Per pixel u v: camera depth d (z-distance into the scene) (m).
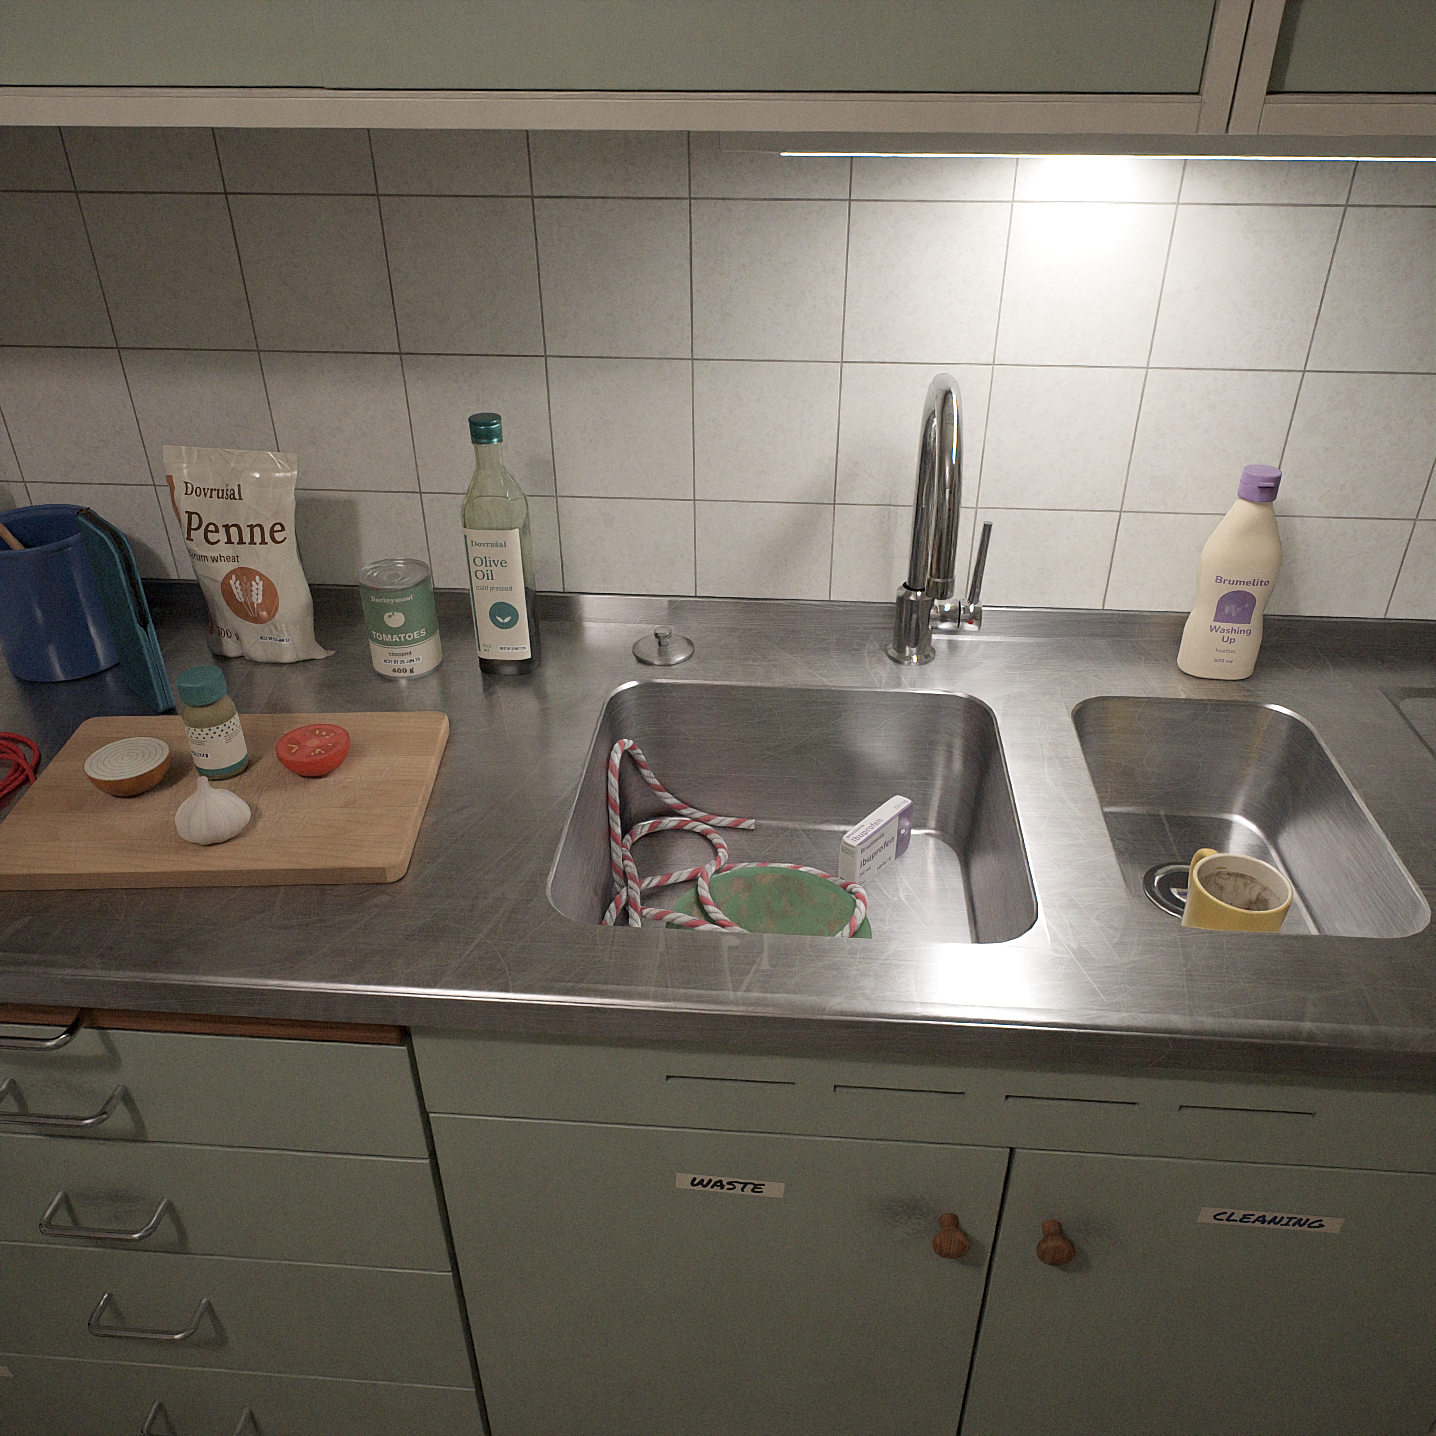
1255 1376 1.071
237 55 0.796
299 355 1.227
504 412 1.243
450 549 1.330
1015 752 1.132
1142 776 1.259
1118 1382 1.092
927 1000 0.857
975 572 1.238
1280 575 1.273
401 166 1.124
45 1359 1.212
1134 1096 0.896
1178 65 0.746
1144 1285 1.014
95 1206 1.068
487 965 0.887
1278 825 1.218
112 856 0.966
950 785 1.275
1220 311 1.137
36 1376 1.231
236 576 1.217
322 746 1.056
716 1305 1.076
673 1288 1.067
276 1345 1.166
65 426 1.287
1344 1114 0.889
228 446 1.285
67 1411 1.264
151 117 0.800
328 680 1.250
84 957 0.895
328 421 1.262
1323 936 0.914
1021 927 0.984
